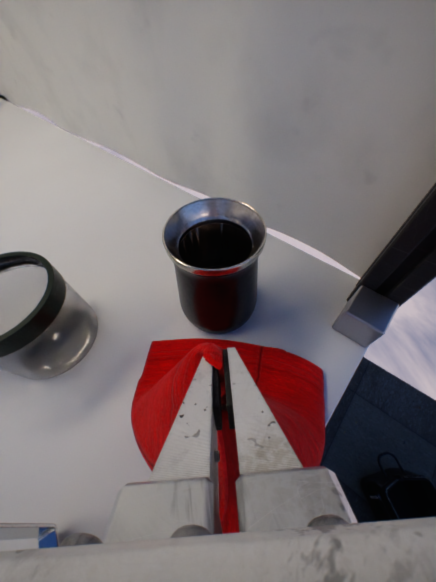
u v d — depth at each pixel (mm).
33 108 609
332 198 251
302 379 212
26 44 420
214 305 204
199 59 246
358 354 234
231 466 154
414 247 182
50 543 163
